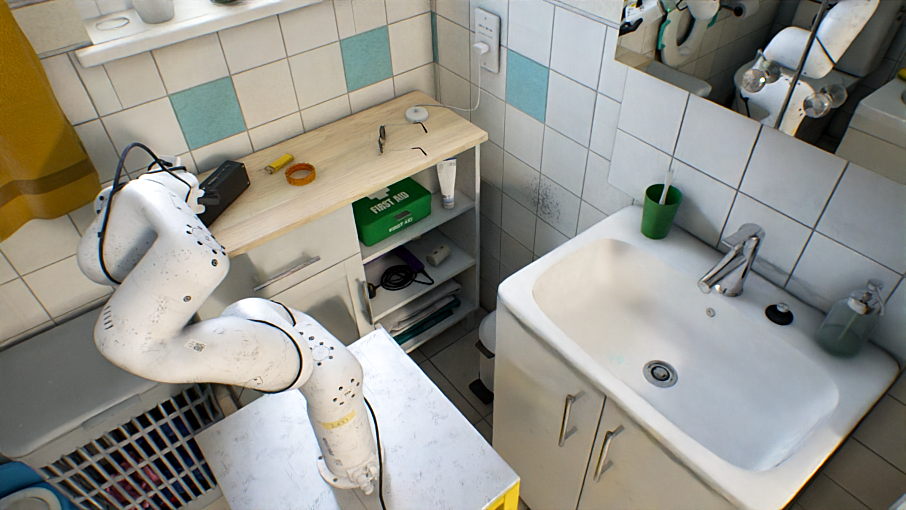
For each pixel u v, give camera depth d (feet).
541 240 5.727
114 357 2.177
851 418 3.108
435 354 6.905
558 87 4.609
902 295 3.193
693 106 3.705
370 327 5.723
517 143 5.347
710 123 3.663
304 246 4.647
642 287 4.240
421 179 5.794
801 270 3.612
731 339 3.806
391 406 3.883
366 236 5.258
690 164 3.919
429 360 6.845
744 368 3.791
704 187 3.910
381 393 3.958
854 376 3.296
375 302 5.931
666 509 3.437
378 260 6.375
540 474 4.701
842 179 3.174
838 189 3.215
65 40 3.871
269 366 2.500
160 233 2.206
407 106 5.623
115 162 4.466
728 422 3.606
